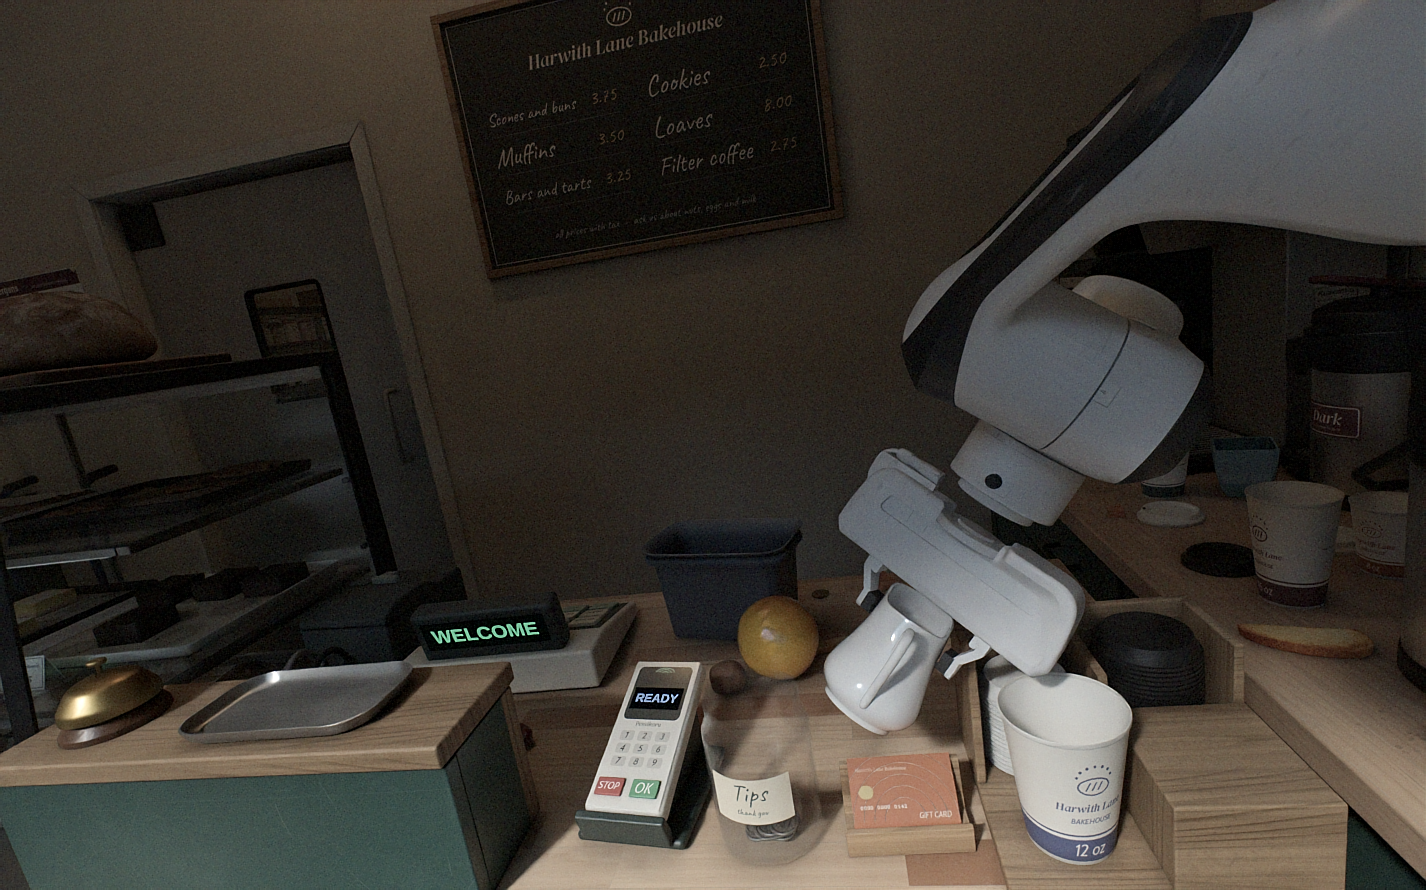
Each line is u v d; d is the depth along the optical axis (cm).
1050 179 31.9
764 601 79.6
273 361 95.0
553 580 227.4
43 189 221.3
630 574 222.9
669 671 68.2
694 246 196.4
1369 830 56.7
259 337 229.5
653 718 64.0
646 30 183.7
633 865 56.4
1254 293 127.3
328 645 91.9
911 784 55.5
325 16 196.4
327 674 64.0
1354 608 76.7
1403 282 95.3
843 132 184.0
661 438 210.9
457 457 222.2
